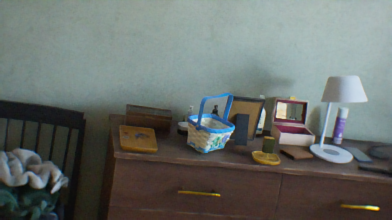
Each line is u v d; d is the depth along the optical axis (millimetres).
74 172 3010
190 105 3172
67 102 3075
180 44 3090
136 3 3010
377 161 3069
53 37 2990
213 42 3112
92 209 3226
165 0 3028
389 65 3281
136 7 3015
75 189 3021
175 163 2726
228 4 3078
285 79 3214
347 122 3323
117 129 2910
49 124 3087
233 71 3163
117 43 3042
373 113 3333
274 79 3205
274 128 3143
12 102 2967
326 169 2862
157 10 3033
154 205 2757
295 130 3205
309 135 3102
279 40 3160
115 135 2836
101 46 3034
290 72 3209
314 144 3153
